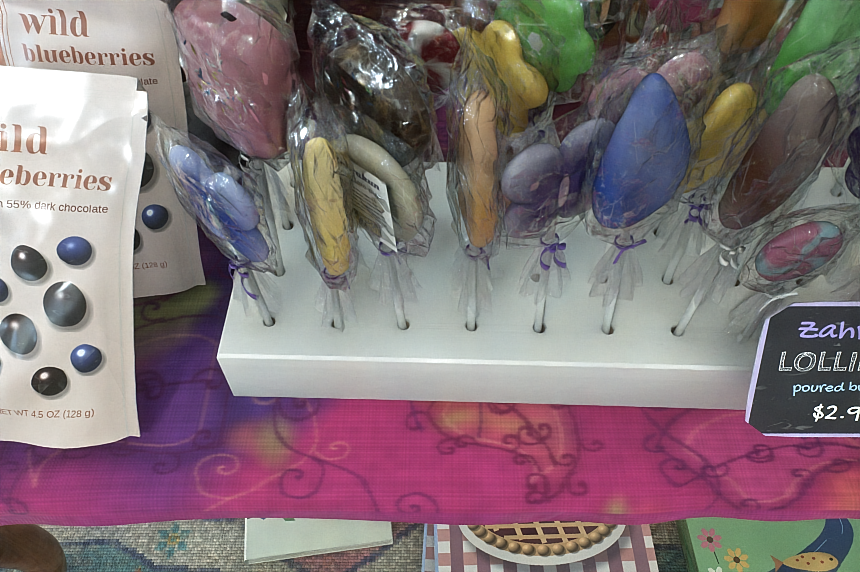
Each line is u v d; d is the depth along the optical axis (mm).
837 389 388
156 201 449
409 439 431
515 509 413
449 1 677
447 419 438
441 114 591
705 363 405
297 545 796
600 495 411
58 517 420
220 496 414
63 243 375
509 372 415
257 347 414
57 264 379
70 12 401
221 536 819
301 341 416
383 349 413
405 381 426
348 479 418
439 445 429
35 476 421
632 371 409
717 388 420
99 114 373
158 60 413
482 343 414
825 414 394
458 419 438
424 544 793
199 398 448
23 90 368
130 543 816
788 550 769
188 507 415
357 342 415
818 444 428
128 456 427
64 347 391
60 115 371
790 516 412
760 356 379
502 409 442
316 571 796
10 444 433
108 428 415
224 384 453
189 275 481
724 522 786
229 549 811
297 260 449
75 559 807
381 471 421
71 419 404
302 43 644
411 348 413
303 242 457
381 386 432
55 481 419
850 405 392
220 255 511
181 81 425
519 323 421
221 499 414
